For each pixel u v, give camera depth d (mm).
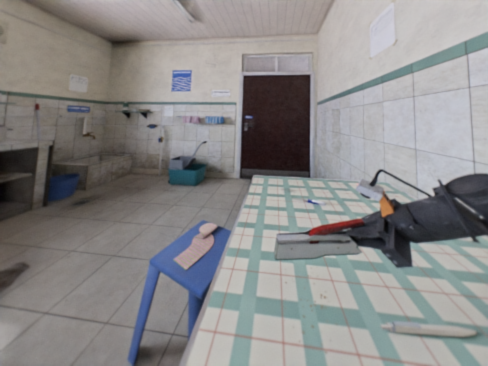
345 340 228
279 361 207
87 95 2384
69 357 578
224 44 2512
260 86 2408
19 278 857
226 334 233
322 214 533
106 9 1906
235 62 2473
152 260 607
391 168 817
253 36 2459
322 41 2116
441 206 214
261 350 217
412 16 717
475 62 481
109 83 2676
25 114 1791
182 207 1562
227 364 204
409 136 712
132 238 1152
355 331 238
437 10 606
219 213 1472
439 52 585
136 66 2646
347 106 1329
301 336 232
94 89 2474
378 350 219
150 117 2549
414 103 689
